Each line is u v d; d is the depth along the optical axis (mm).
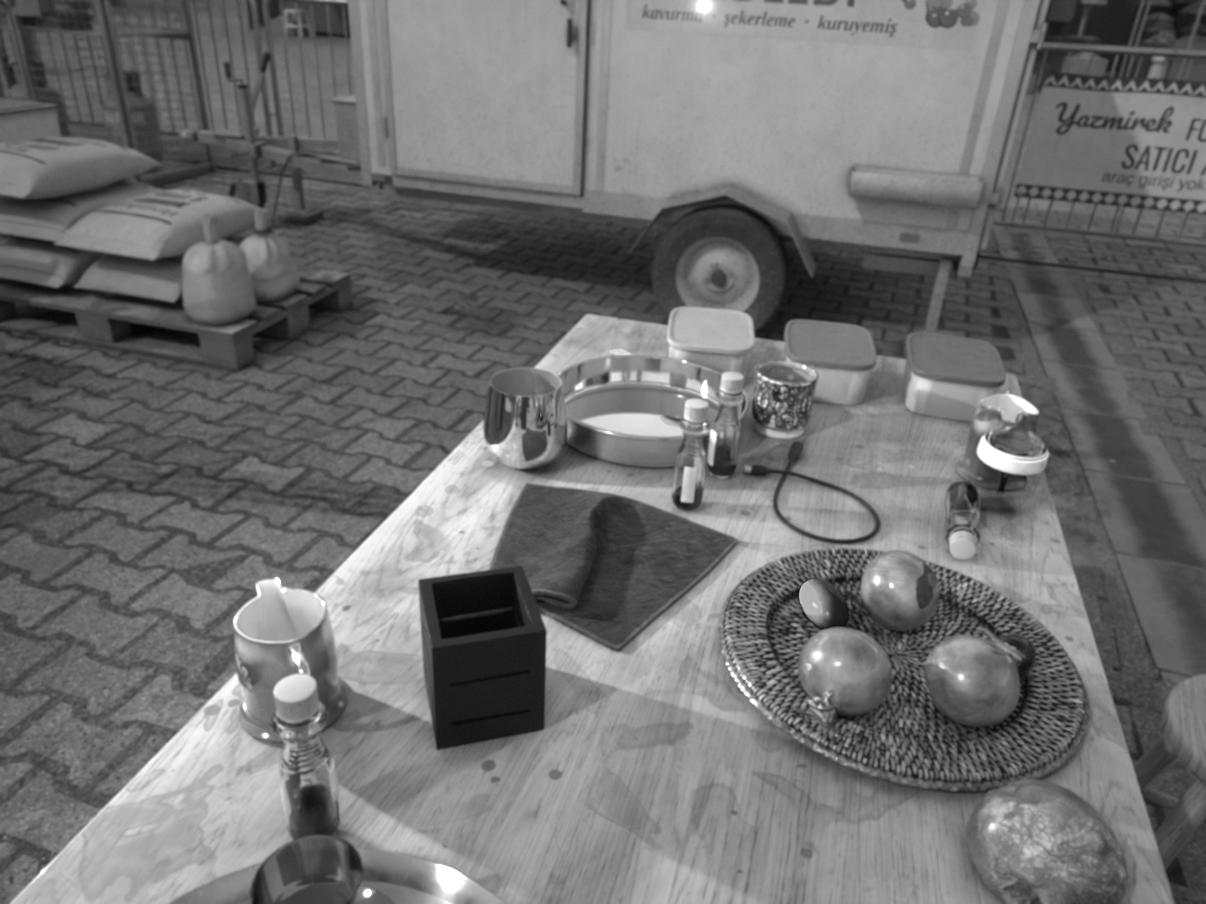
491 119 3717
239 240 3693
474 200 4106
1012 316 4248
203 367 3274
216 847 639
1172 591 2323
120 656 1921
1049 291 4631
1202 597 2306
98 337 3377
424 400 3123
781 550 1004
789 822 679
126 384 3118
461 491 1085
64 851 631
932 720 771
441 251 4756
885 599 840
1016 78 3149
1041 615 922
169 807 667
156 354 3333
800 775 720
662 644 853
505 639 693
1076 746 746
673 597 911
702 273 3649
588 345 1532
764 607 884
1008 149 3273
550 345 3639
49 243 3487
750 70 3380
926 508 1101
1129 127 4904
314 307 3884
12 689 1826
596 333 1585
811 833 672
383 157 3950
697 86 3457
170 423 2878
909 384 1351
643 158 3634
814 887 632
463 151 3811
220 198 3579
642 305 4128
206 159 6557
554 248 4910
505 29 3544
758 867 644
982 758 724
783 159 3484
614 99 3565
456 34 3607
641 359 1369
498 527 1018
